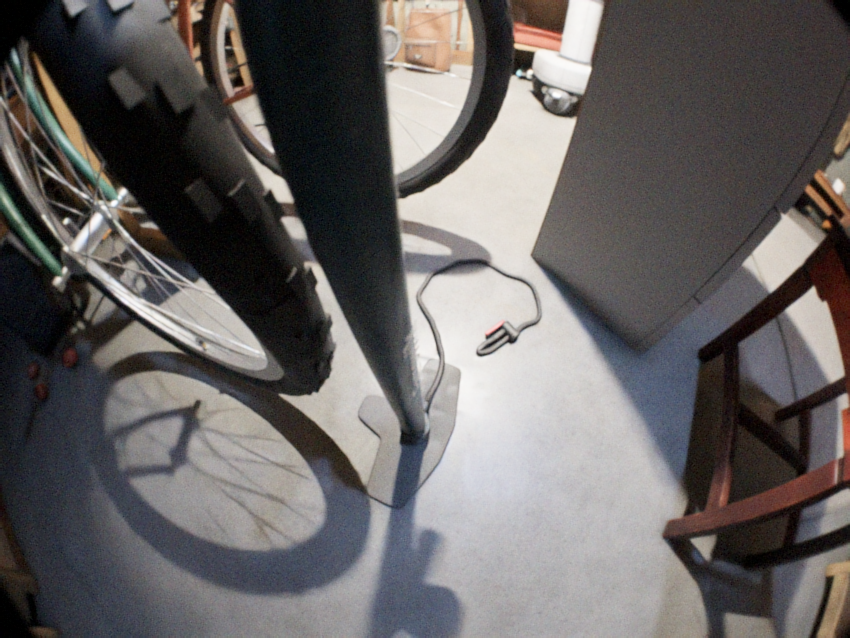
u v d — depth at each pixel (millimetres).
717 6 90
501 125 997
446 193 750
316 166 61
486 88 363
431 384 486
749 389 481
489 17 263
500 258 638
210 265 88
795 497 140
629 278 455
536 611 313
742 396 474
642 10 167
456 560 361
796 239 898
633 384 499
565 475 423
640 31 192
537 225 698
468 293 590
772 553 222
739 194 223
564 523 385
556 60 910
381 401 470
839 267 149
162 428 424
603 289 521
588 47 852
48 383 411
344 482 415
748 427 342
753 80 122
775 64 83
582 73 889
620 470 422
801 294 250
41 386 364
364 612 312
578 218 479
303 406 471
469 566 356
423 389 481
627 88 265
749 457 401
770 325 579
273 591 312
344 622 300
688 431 447
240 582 309
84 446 359
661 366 516
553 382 502
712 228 282
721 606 243
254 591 306
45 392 377
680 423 456
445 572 351
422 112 1045
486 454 443
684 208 305
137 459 382
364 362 515
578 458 436
